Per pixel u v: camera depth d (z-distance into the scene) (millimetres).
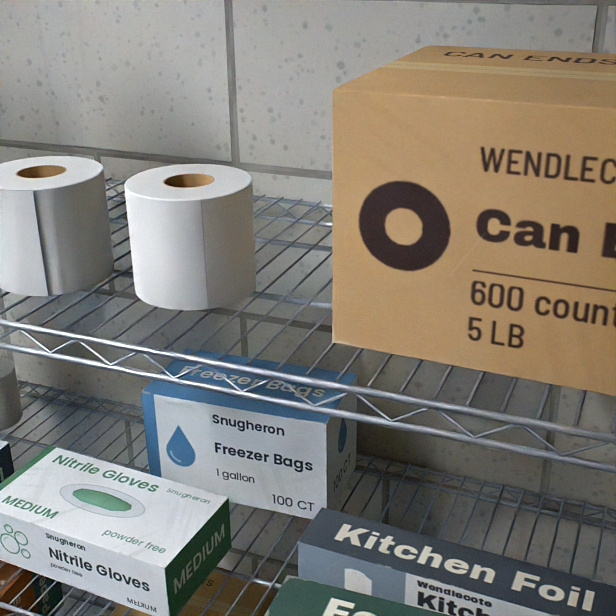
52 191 758
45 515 940
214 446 1042
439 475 1124
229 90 1053
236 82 1045
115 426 1350
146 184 760
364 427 1171
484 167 593
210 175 782
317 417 987
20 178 783
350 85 626
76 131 1162
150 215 732
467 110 583
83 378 1336
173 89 1081
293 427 991
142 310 1239
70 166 816
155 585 879
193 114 1084
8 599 1106
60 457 1038
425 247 634
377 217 641
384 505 1210
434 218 623
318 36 984
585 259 589
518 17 896
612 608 815
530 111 567
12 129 1201
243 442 1024
